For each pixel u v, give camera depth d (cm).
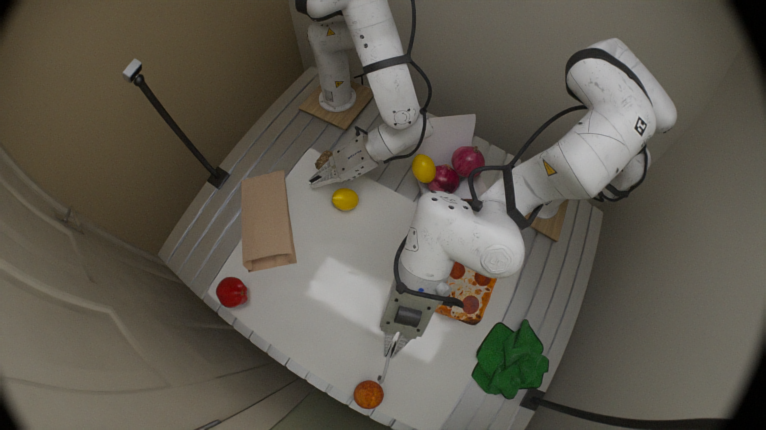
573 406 63.7
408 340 48.5
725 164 27.9
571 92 32.4
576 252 76.3
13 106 19.3
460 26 89.2
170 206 116.0
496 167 40.8
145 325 55.1
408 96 50.8
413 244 38.6
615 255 87.7
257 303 72.2
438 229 35.6
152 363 43.2
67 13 25.3
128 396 27.0
